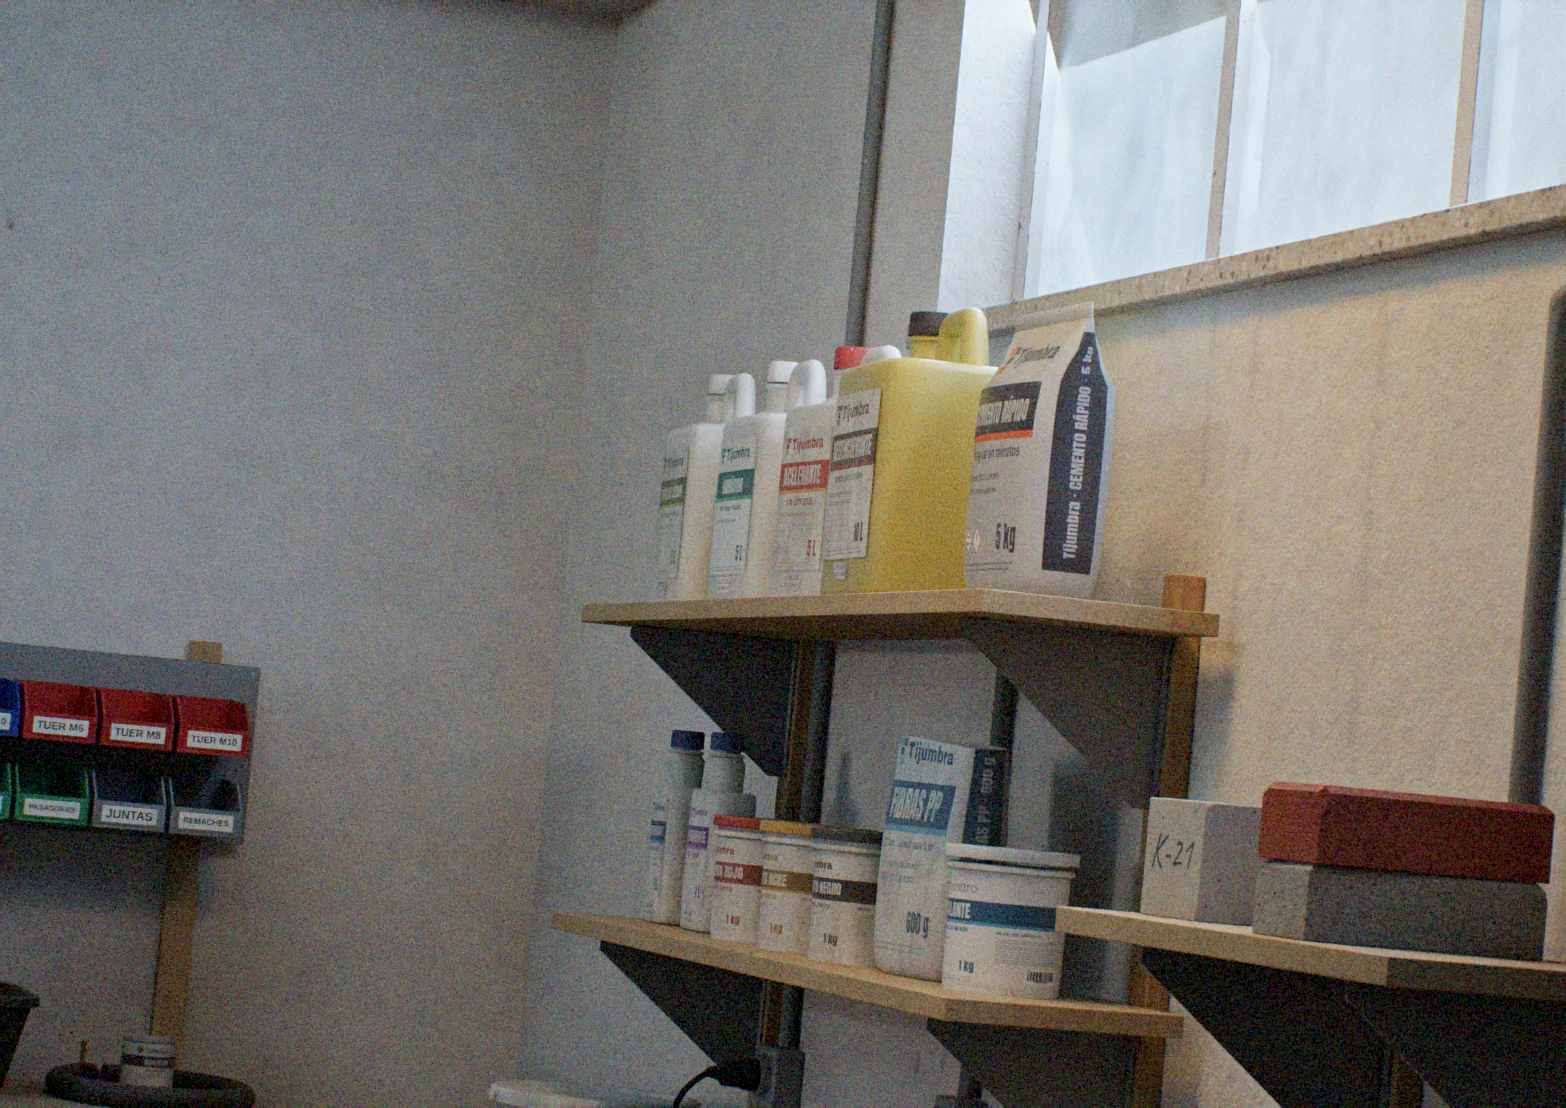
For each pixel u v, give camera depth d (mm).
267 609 6105
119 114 6057
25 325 6007
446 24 6211
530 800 6219
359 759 6141
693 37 5908
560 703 6193
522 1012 6207
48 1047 5990
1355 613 3722
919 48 4992
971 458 4228
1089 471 3987
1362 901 3172
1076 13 4816
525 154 6243
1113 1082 4012
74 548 6020
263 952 6089
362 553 6150
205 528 6080
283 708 6108
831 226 5234
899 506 4212
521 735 6218
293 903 6105
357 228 6161
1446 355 3609
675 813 5002
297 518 6122
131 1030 6027
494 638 6209
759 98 5579
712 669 5073
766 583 4707
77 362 6029
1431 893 3188
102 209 6046
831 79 5297
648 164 6057
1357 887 3171
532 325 6239
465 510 6200
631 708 5840
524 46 6247
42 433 6010
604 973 5825
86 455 6029
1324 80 4171
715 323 5658
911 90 5003
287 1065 6096
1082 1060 4003
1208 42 4444
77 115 6038
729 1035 5067
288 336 6125
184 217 6082
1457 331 3595
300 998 6104
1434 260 3650
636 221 6085
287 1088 6095
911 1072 4648
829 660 5039
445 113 6207
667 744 5659
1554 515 3382
